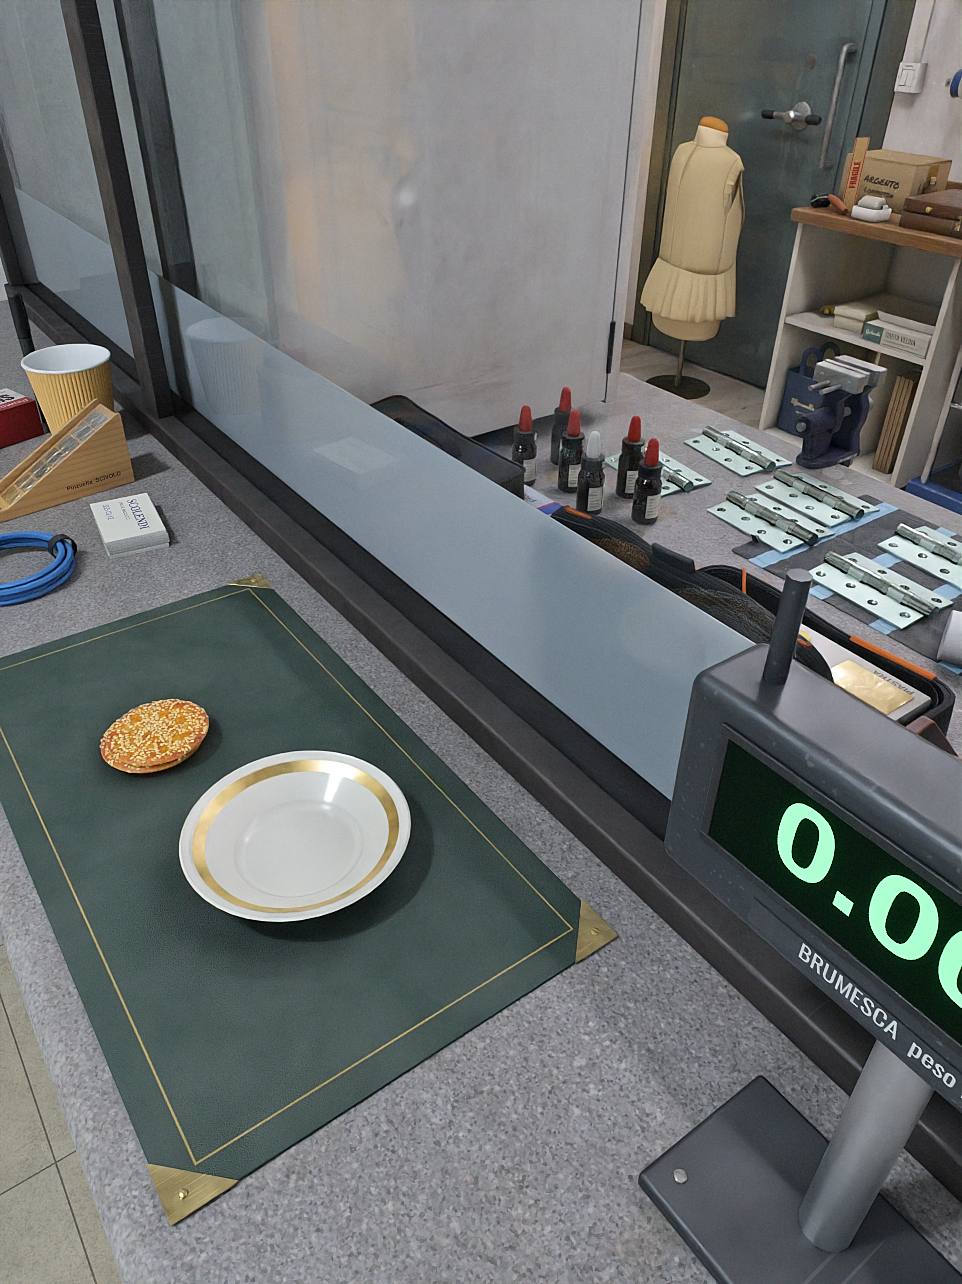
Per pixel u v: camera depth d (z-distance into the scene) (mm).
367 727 648
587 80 869
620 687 566
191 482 962
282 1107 430
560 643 604
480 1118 429
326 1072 444
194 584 802
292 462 876
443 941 505
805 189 3498
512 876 542
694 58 3699
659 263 3720
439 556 700
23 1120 1424
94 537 867
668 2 3706
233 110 786
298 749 629
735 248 3549
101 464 929
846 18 3166
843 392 958
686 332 3699
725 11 3522
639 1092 440
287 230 773
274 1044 456
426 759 622
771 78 3461
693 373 4137
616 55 874
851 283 3209
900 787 267
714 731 311
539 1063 451
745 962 470
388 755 625
